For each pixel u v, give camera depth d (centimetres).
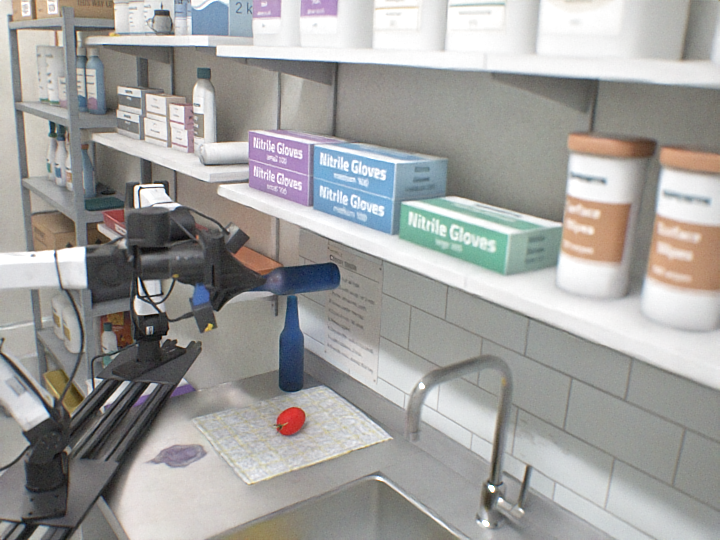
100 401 158.1
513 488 127.3
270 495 129.5
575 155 88.3
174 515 122.3
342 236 120.2
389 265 148.1
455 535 121.3
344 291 162.4
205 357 235.3
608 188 85.8
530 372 121.3
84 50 245.4
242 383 173.1
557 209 112.8
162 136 198.0
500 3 91.4
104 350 268.6
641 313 85.8
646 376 103.2
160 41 169.6
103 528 160.3
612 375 107.9
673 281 79.7
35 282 109.4
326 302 169.1
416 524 129.8
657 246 81.2
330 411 160.7
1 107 328.2
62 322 297.4
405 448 147.4
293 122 171.2
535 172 115.2
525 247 99.4
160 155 181.8
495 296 94.0
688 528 100.9
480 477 134.0
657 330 80.4
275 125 175.8
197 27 166.3
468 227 102.7
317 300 172.7
